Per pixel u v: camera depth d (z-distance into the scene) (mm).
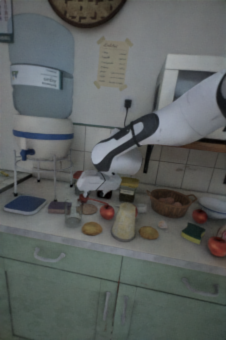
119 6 787
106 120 983
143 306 711
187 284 609
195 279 624
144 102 925
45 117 731
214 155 942
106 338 791
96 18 825
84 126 1008
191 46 823
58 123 759
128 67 890
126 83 913
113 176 743
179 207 774
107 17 805
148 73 884
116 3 797
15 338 903
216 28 790
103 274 685
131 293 691
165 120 399
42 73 672
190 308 666
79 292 746
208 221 817
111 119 977
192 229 693
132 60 878
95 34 871
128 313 725
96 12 825
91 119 995
